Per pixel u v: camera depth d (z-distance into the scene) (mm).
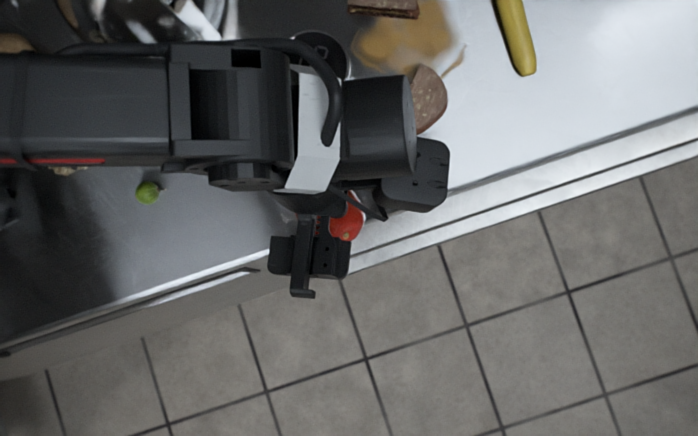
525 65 776
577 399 1640
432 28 800
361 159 507
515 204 1188
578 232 1669
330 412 1675
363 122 499
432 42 799
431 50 799
